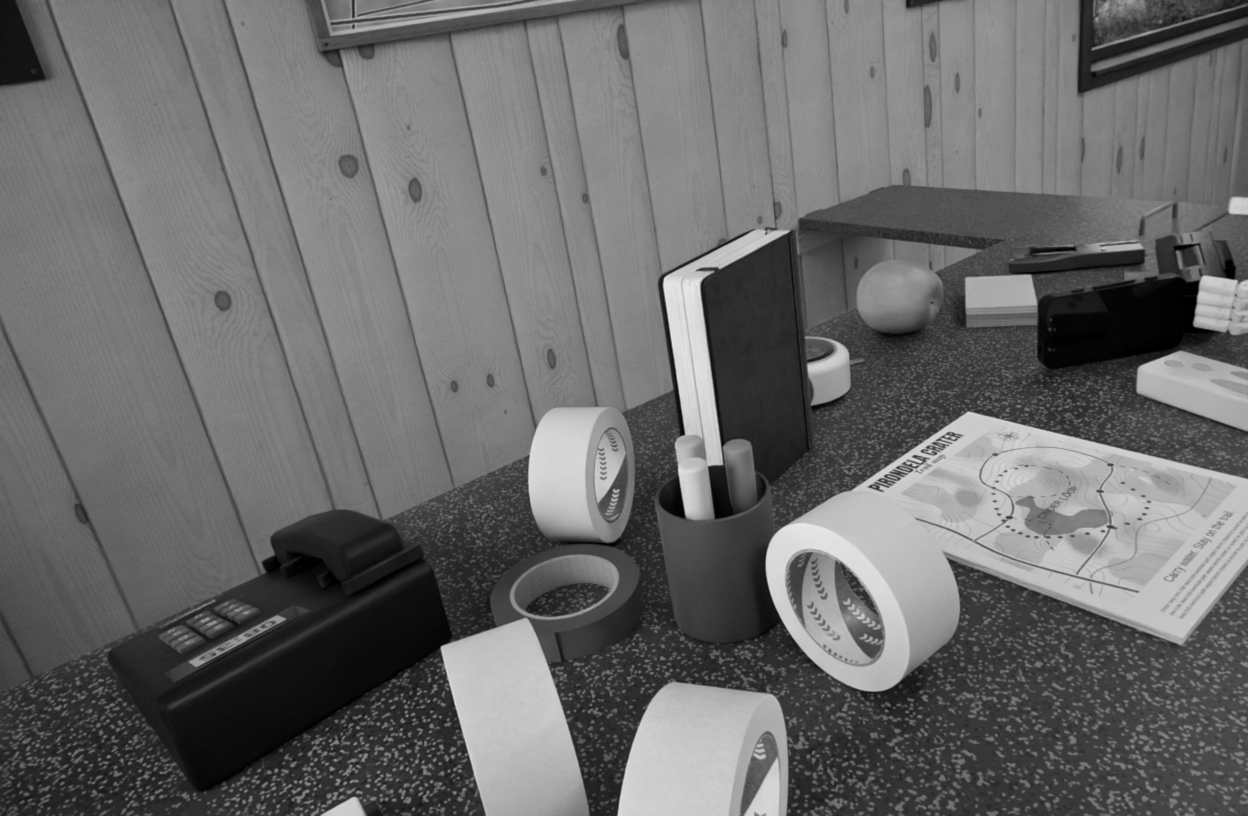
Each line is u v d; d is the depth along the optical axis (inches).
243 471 68.06
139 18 57.94
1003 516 28.65
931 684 22.77
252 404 67.40
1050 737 20.71
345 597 24.95
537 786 18.03
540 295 80.39
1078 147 129.04
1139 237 73.56
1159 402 34.44
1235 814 18.26
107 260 59.76
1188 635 22.92
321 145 66.36
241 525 69.03
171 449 64.67
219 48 61.02
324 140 66.41
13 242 56.51
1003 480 30.57
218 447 66.58
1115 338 38.05
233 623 26.12
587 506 28.64
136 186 59.84
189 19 59.61
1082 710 21.29
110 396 61.61
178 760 22.98
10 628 61.04
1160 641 22.97
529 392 81.94
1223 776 19.11
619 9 78.93
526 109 75.64
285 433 69.36
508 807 17.92
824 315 103.89
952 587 21.59
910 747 21.04
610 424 30.57
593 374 85.81
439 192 72.62
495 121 74.20
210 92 61.26
